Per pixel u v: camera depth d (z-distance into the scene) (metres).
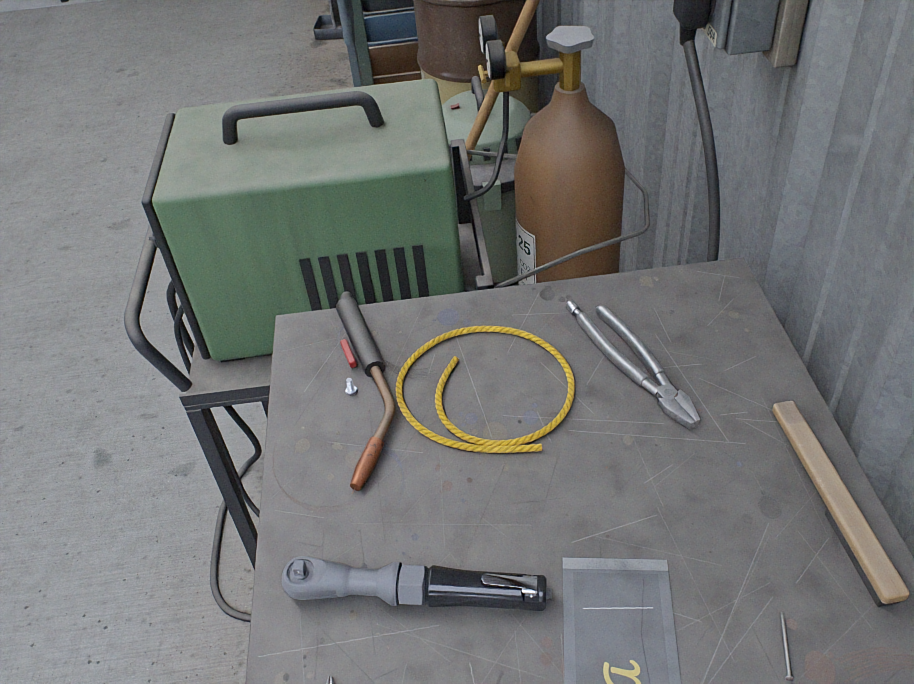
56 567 1.919
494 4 2.320
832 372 1.105
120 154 3.222
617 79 1.969
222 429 2.181
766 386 0.996
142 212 2.928
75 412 2.264
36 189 3.085
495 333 1.095
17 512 2.039
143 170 3.126
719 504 0.885
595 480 0.918
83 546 1.955
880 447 0.972
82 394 2.311
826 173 1.054
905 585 0.779
